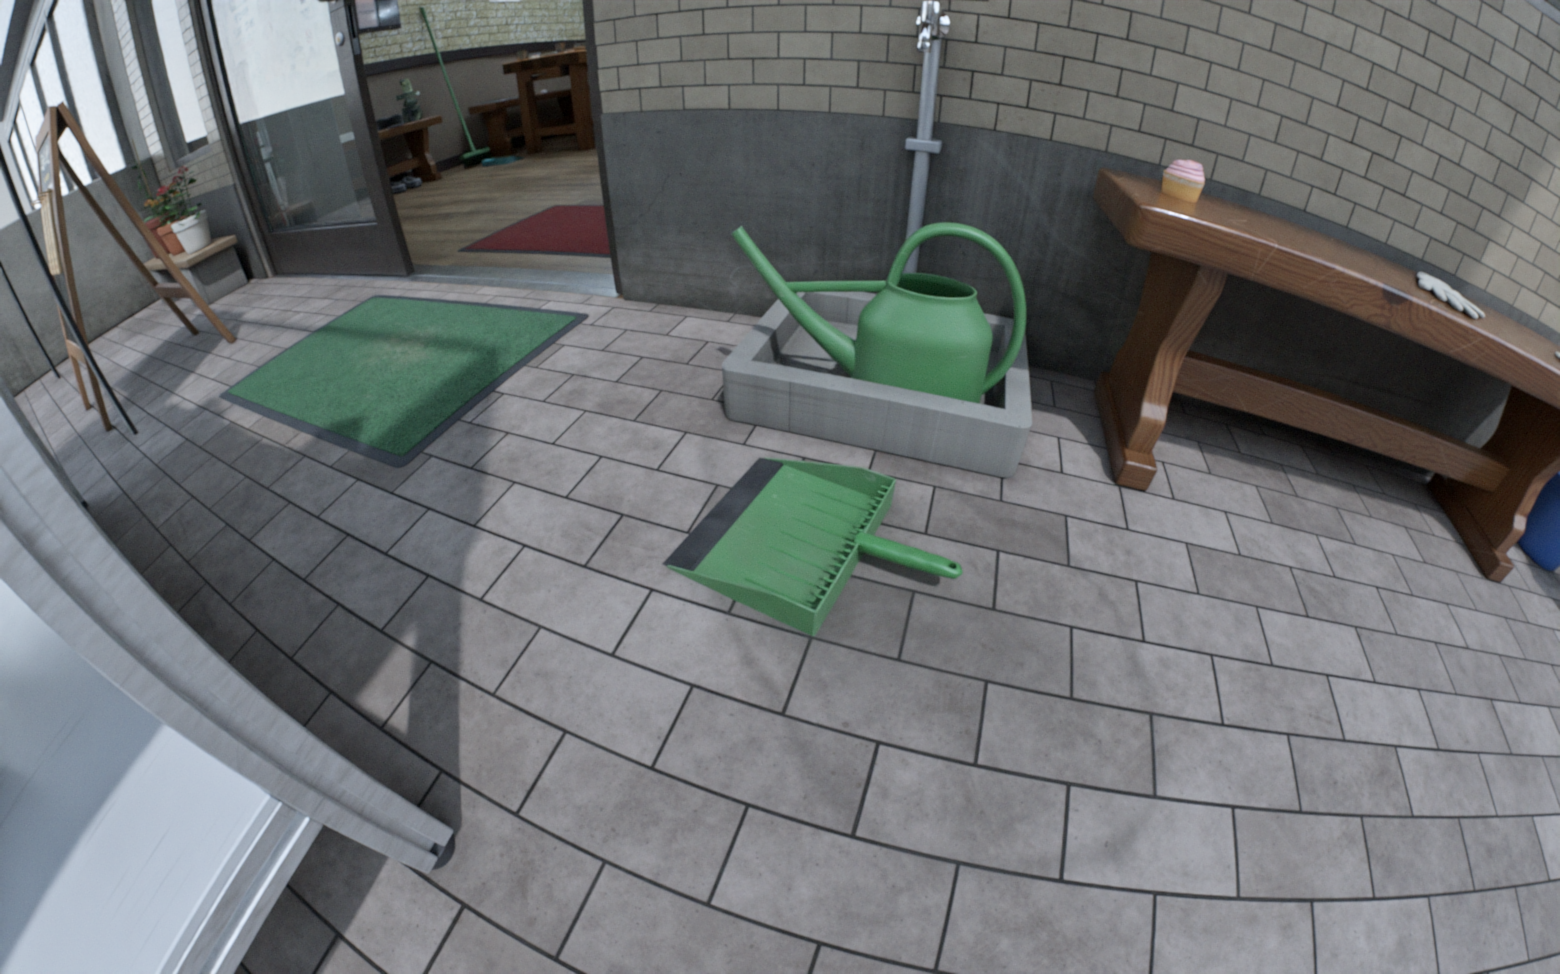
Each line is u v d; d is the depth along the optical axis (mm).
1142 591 641
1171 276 688
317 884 344
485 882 383
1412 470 836
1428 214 569
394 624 589
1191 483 806
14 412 95
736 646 595
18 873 112
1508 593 550
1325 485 801
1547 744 329
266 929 295
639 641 596
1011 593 648
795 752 502
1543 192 406
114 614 148
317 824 257
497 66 3544
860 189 975
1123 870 388
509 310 1279
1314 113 587
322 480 790
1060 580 661
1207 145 705
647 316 1232
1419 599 578
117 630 149
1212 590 635
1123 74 693
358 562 660
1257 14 537
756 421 898
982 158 865
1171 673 546
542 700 533
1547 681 400
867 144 916
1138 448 785
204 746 185
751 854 425
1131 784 453
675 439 878
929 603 640
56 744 192
